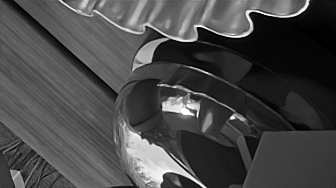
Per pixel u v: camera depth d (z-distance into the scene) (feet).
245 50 0.410
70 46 0.658
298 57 0.408
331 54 0.413
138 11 0.410
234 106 0.401
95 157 0.887
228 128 0.398
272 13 0.307
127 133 0.450
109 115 0.736
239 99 0.402
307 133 0.297
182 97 0.413
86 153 0.898
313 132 0.298
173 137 0.414
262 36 0.414
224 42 0.417
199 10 0.355
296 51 0.409
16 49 0.758
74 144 0.900
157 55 0.476
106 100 0.708
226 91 0.405
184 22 0.381
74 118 0.818
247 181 0.249
